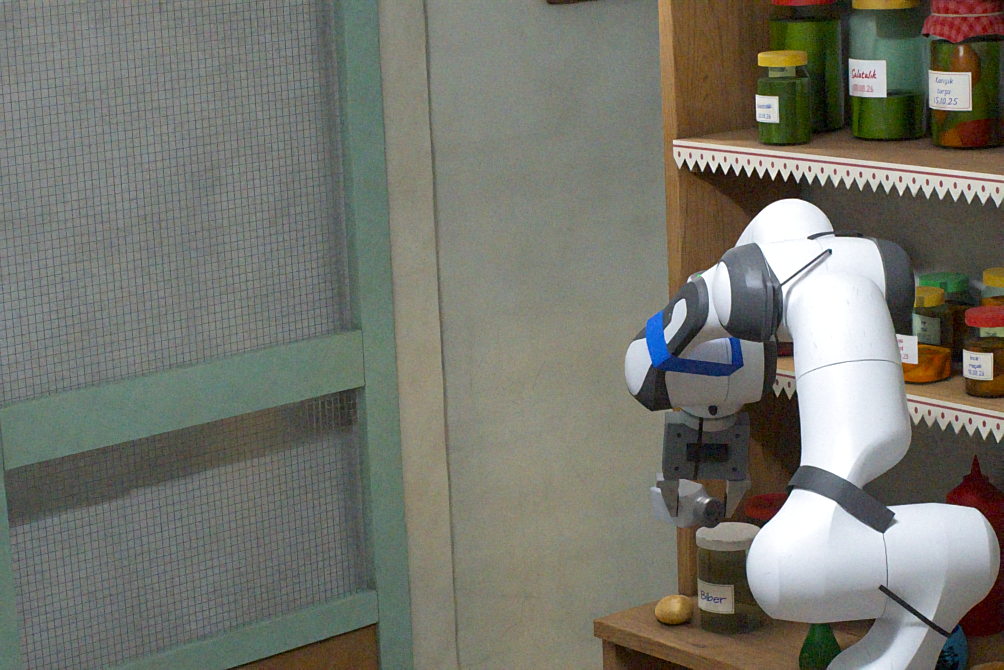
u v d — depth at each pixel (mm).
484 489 4915
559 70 4903
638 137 5050
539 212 4915
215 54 4415
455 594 4902
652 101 5062
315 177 4387
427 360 4623
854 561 2506
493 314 4875
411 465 4630
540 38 4864
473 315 4845
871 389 2562
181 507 4487
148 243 4378
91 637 4402
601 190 5007
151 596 4469
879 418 2554
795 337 2626
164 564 4259
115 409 4138
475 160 4802
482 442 4897
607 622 3549
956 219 3459
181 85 4380
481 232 4832
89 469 4359
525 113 4863
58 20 3998
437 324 4627
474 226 4820
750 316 2675
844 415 2555
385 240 4489
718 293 2705
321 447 4661
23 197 4215
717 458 3245
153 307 4400
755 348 3075
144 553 4450
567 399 5018
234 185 4474
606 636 3548
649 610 3593
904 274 2703
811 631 3298
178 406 4224
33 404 4029
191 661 4300
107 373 4359
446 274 4792
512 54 4826
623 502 5146
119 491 4402
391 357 4528
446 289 4797
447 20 4720
